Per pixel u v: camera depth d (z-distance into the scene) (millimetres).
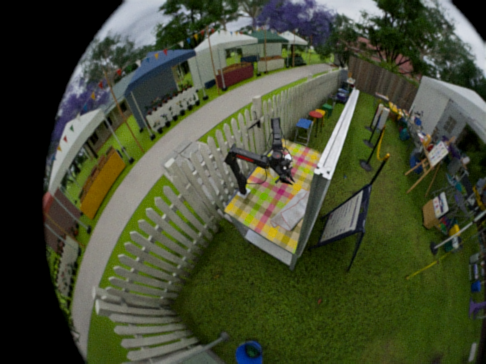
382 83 4914
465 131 2873
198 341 1006
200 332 1111
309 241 1785
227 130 1309
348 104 621
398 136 3536
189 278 1420
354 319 1273
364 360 991
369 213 2007
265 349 1125
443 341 749
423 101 2752
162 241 940
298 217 1082
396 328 1124
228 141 1396
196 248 1436
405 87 4248
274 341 1179
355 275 1543
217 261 1592
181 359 451
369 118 3850
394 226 1898
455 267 1385
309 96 2708
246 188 1221
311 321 1287
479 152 2111
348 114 543
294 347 1144
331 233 1363
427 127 2552
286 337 1195
